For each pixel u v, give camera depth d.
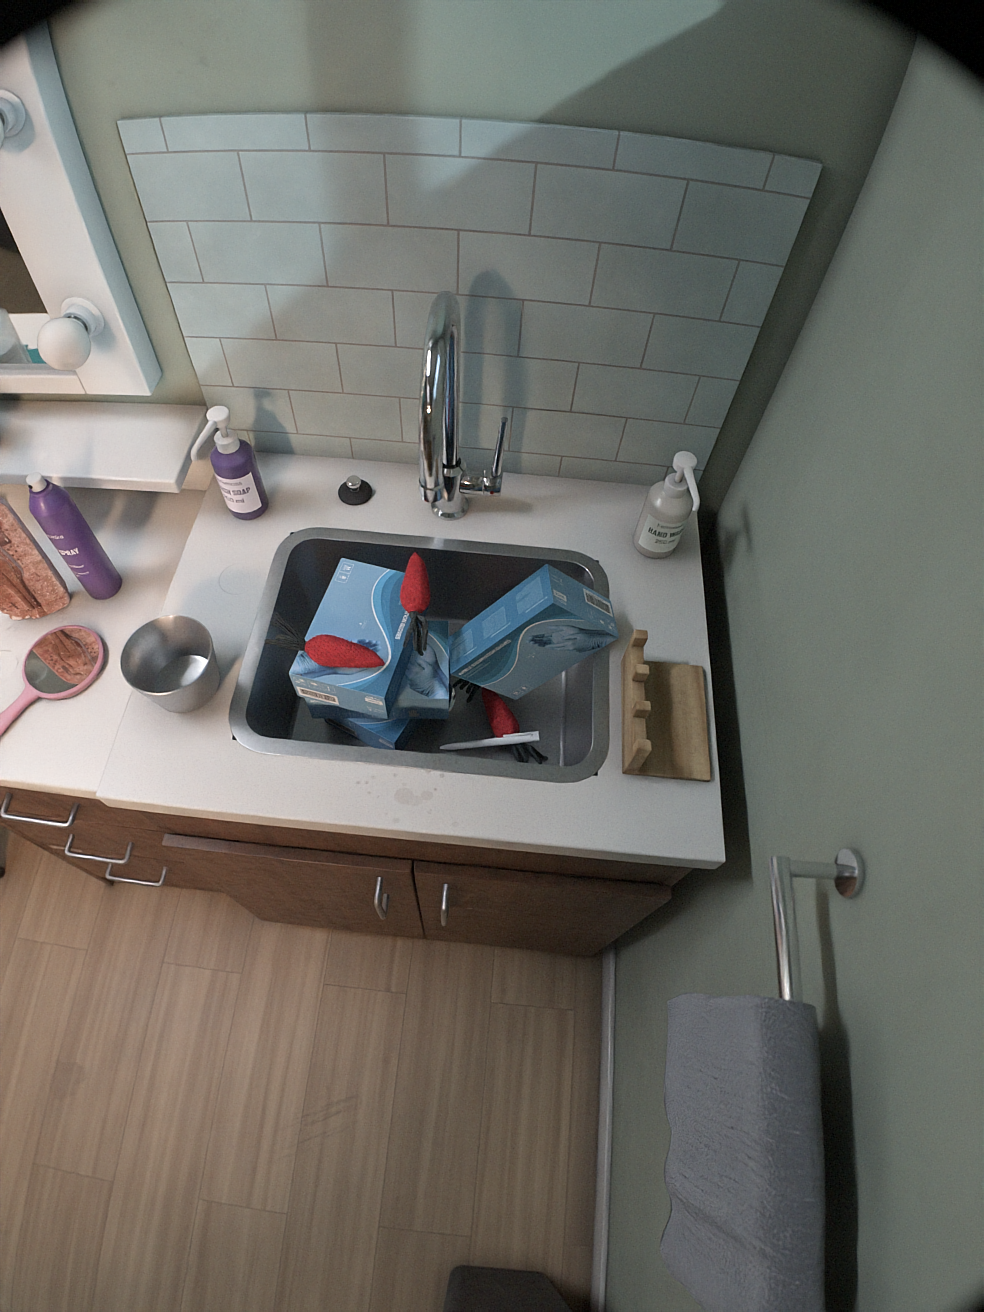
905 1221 0.415
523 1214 1.258
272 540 0.921
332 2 0.516
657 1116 1.008
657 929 1.139
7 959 1.443
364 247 0.718
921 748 0.489
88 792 0.837
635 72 0.551
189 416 0.926
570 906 1.004
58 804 0.978
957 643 0.457
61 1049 1.363
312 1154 1.297
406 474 0.985
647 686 0.822
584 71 0.556
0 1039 1.363
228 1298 1.165
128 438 0.904
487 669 0.862
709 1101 0.590
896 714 0.527
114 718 0.878
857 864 0.550
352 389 0.888
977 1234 0.342
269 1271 1.193
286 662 0.923
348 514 0.946
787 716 0.730
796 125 0.570
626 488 0.984
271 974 1.458
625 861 0.834
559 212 0.667
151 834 1.068
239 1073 1.363
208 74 0.573
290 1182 1.271
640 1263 0.972
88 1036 1.379
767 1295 0.426
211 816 0.762
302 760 0.773
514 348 0.815
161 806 0.749
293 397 0.907
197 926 1.499
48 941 1.467
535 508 0.961
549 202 0.659
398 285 0.755
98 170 0.656
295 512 0.945
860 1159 0.486
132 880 1.259
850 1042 0.531
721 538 1.004
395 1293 1.185
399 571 0.964
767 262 0.686
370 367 0.856
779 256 0.678
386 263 0.733
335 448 0.981
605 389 0.853
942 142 0.466
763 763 0.781
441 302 0.614
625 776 0.775
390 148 0.625
